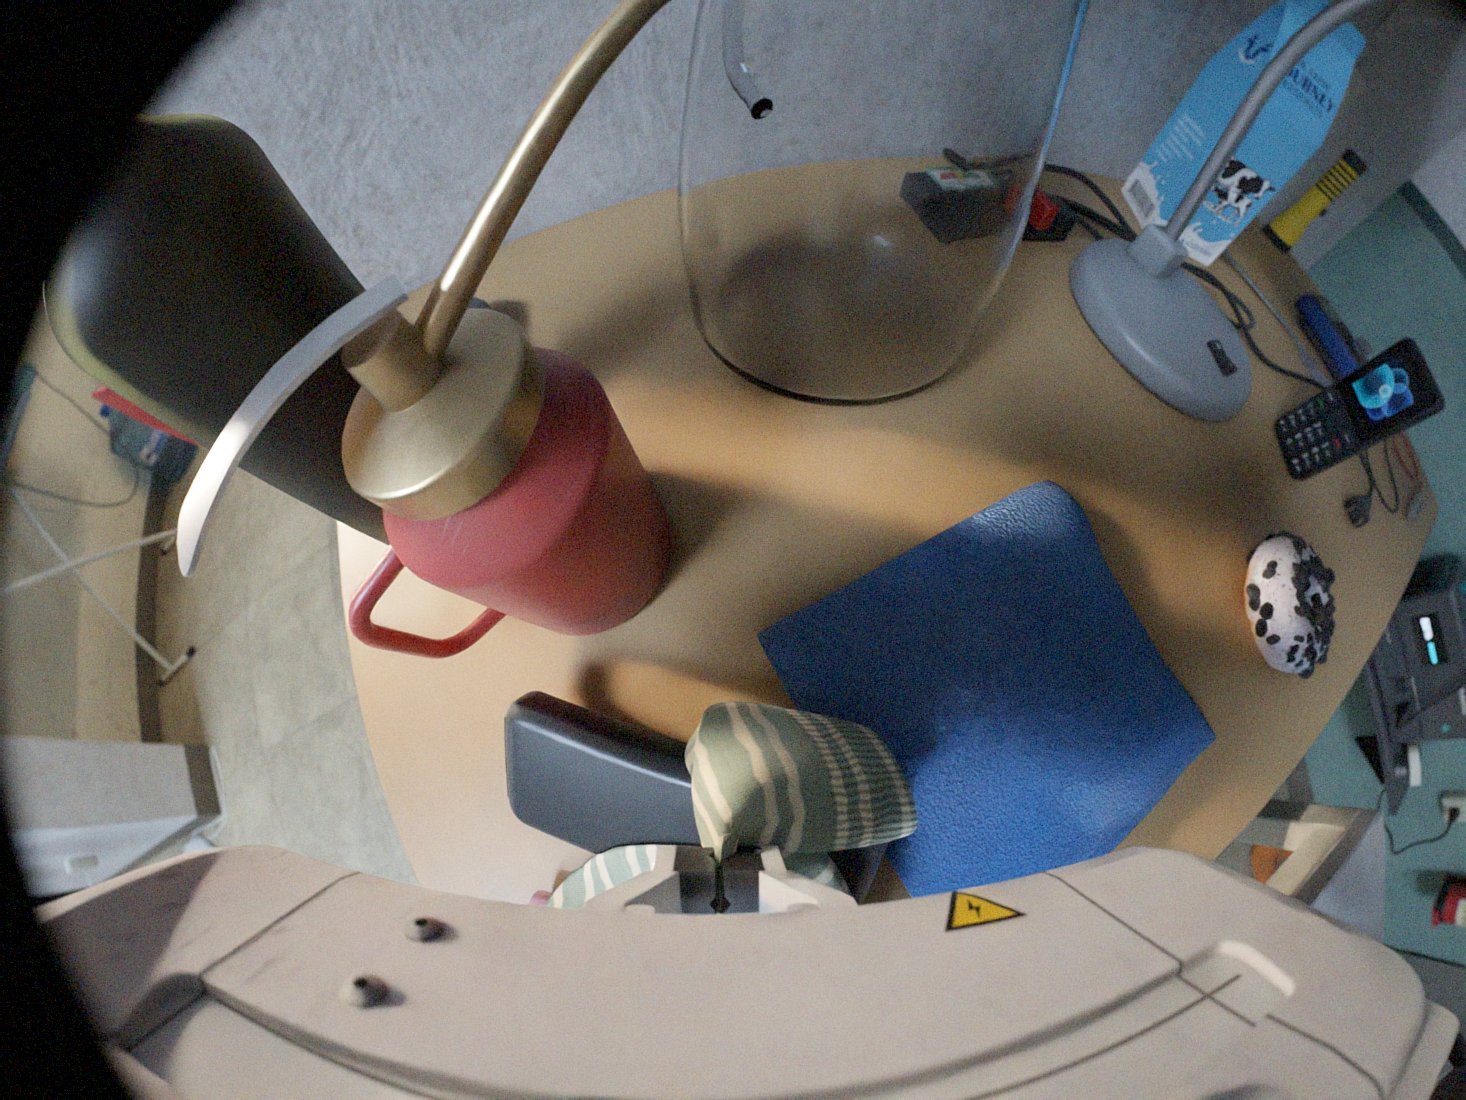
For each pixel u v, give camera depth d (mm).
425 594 153
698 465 182
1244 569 220
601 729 129
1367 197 331
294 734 710
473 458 68
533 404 79
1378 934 152
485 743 148
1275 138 154
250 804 624
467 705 149
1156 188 256
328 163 80
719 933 58
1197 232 264
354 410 62
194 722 600
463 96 99
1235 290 298
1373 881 158
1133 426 225
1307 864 178
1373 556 260
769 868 98
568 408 91
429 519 74
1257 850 1047
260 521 775
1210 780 190
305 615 775
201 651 649
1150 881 71
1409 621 532
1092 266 223
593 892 132
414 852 132
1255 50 108
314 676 755
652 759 126
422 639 116
